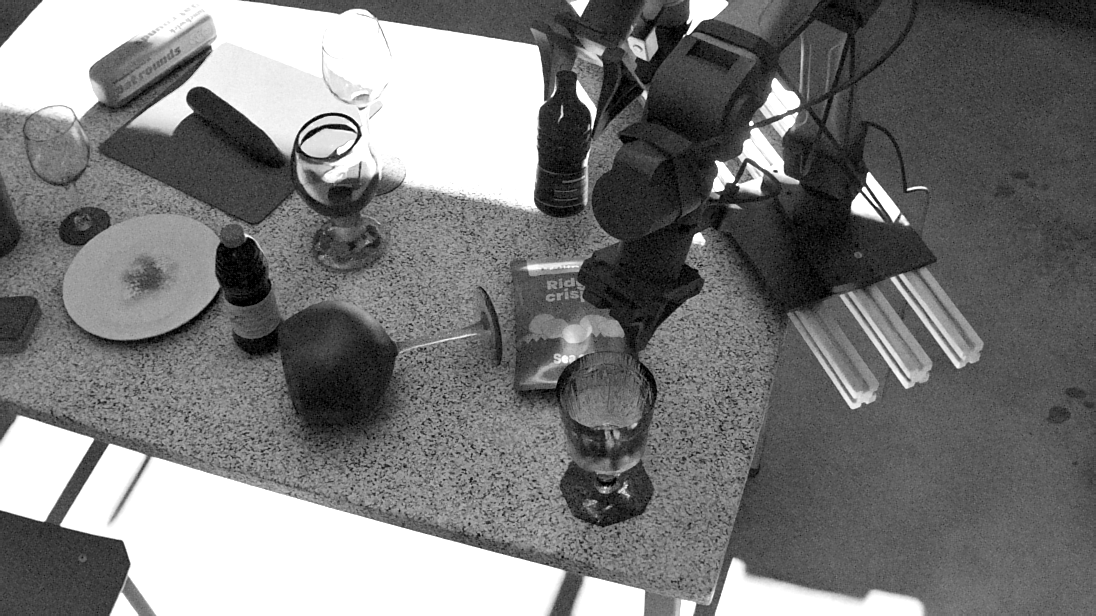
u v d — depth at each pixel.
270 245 1.629
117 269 1.601
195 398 1.476
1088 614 2.066
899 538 2.186
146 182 1.714
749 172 1.685
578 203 1.549
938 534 2.187
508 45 1.872
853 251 1.529
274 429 1.446
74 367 1.510
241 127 1.714
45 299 1.583
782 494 2.255
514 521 1.361
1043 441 2.302
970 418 2.343
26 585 1.649
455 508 1.374
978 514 2.209
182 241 1.627
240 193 1.688
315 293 1.575
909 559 2.158
